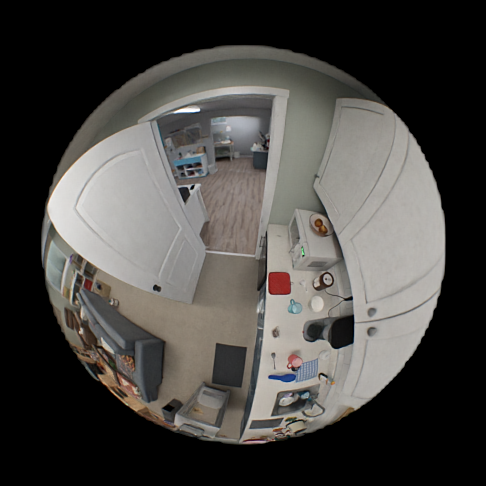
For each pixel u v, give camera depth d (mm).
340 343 346
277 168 729
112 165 291
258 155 3619
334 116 271
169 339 1230
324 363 475
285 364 533
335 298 731
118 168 344
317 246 750
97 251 320
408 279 93
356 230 361
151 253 807
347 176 382
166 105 285
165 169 800
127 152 354
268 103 1271
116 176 354
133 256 616
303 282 884
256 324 1441
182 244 1297
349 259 398
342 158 379
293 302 732
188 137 2739
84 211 203
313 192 852
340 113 214
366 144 186
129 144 330
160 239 908
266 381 457
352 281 356
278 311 773
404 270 117
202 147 3046
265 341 652
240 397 724
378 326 150
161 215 876
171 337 1255
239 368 1054
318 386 338
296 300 810
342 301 658
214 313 1527
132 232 592
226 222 2482
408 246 109
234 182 3451
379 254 236
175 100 271
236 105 1582
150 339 959
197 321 1446
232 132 3999
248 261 1991
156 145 583
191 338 1289
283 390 385
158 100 224
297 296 827
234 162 4595
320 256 707
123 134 238
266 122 3419
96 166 183
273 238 1132
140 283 675
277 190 907
